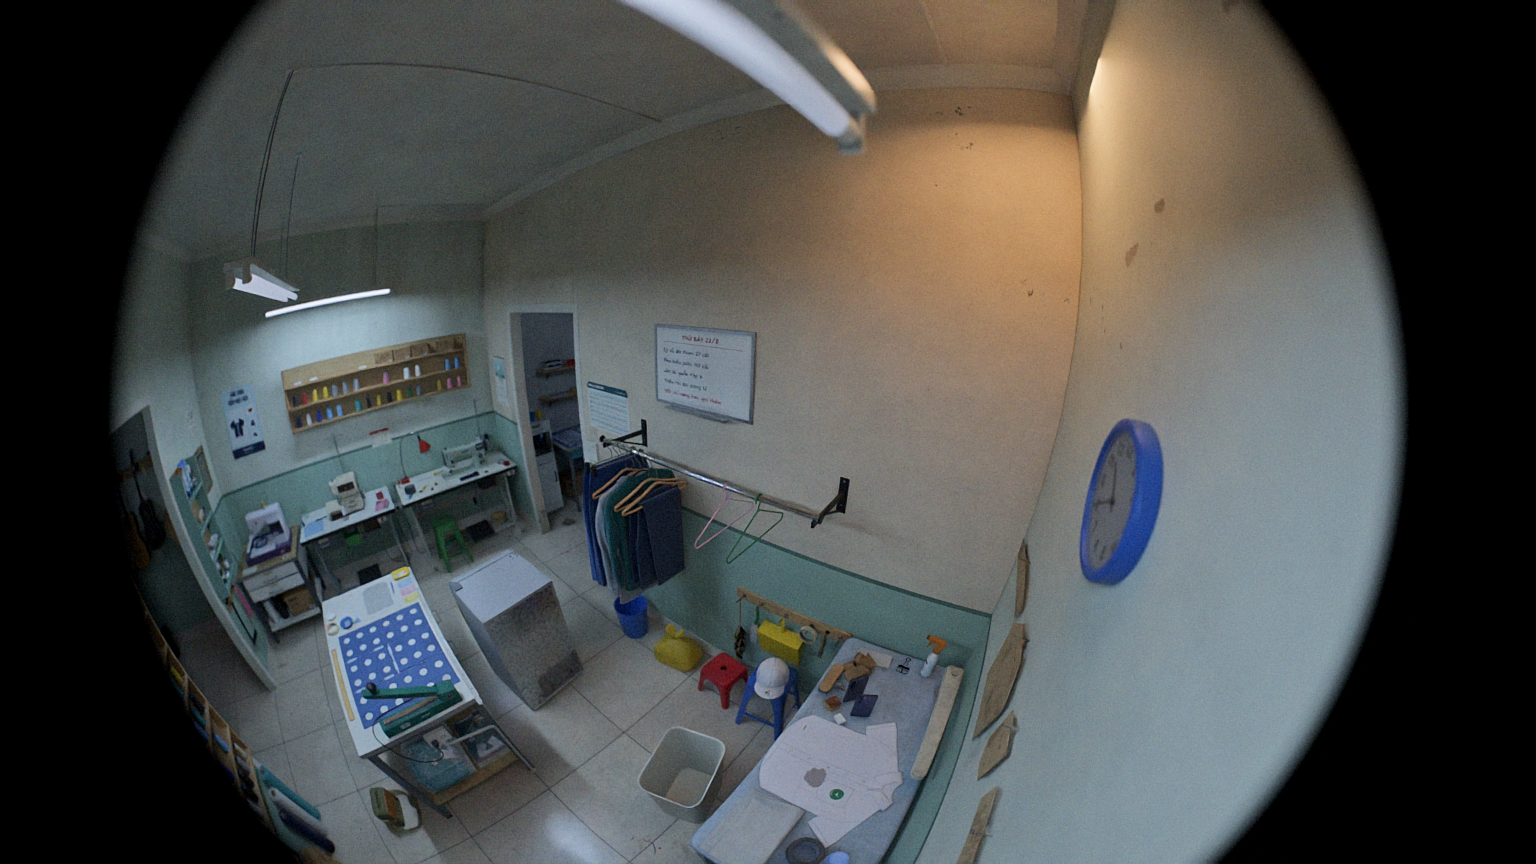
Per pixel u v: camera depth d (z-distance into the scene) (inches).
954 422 49.64
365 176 49.59
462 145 54.52
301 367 68.64
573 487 155.07
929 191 44.02
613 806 47.85
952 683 46.12
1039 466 43.94
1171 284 13.18
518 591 67.38
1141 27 7.00
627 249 76.15
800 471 65.10
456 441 127.12
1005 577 48.88
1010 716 20.56
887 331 52.14
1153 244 15.15
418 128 40.75
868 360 54.62
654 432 83.23
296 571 54.83
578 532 143.76
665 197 67.75
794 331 59.98
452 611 90.22
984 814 13.23
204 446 31.27
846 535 62.89
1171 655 7.11
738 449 71.34
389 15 12.43
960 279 45.01
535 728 62.13
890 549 58.92
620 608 99.39
